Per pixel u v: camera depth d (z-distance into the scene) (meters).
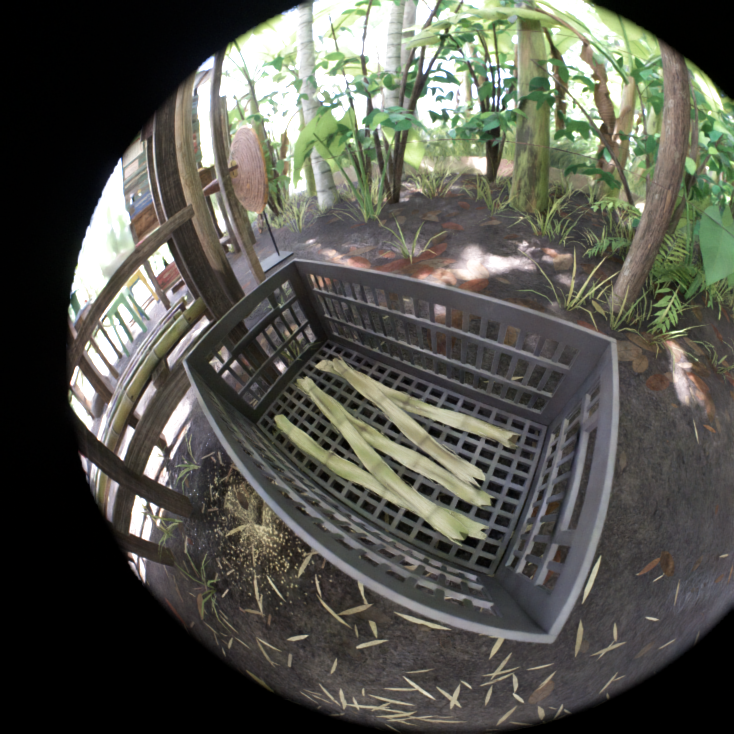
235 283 0.562
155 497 0.127
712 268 0.398
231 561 0.186
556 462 0.276
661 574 0.165
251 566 0.198
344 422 0.394
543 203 1.044
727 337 0.546
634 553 0.222
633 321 0.614
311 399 0.437
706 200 0.424
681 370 0.482
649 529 0.244
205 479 0.288
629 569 0.203
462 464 0.349
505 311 0.271
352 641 0.144
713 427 0.345
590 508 0.133
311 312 0.473
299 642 0.109
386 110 0.615
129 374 0.157
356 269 0.329
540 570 0.141
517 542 0.252
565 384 0.309
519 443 0.380
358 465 0.367
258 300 0.336
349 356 0.530
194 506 0.233
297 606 0.171
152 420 0.173
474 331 0.579
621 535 0.254
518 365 0.509
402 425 0.395
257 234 1.403
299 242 1.109
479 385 0.477
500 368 0.504
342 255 0.899
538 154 0.839
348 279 0.353
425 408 0.422
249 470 0.137
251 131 0.400
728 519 0.159
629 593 0.166
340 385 0.477
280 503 0.127
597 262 0.813
